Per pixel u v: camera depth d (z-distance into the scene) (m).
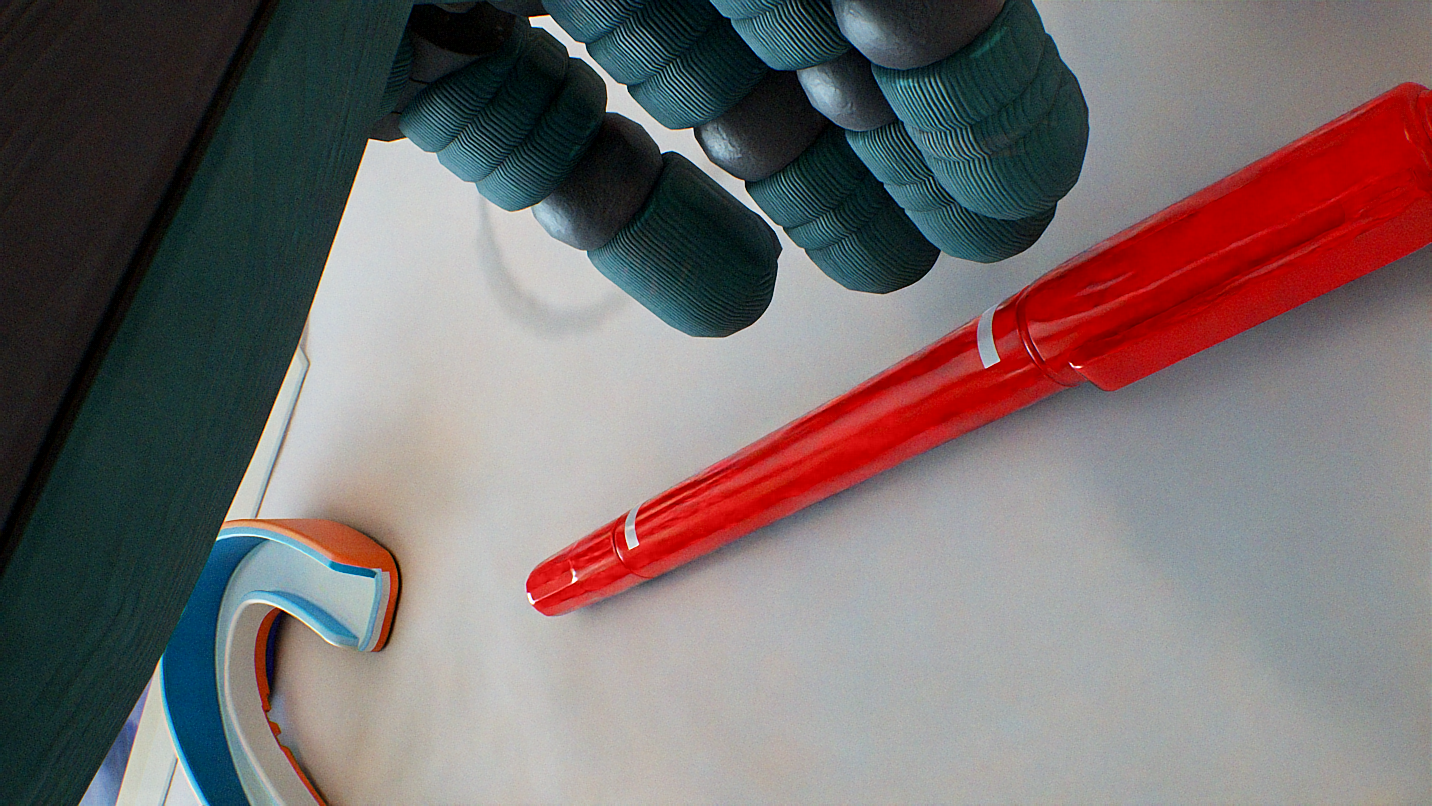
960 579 0.162
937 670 0.162
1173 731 0.138
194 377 0.054
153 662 0.056
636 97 0.143
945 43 0.106
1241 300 0.126
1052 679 0.150
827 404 0.168
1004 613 0.156
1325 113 0.134
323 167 0.061
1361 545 0.126
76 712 0.051
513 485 0.235
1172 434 0.143
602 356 0.221
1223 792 0.133
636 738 0.203
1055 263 0.157
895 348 0.174
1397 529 0.123
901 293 0.174
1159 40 0.150
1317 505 0.130
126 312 0.052
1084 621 0.148
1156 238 0.133
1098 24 0.156
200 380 0.054
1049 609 0.152
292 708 0.291
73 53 0.052
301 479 0.300
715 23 0.137
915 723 0.164
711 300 0.157
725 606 0.192
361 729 0.266
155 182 0.053
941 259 0.170
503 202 0.152
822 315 0.185
